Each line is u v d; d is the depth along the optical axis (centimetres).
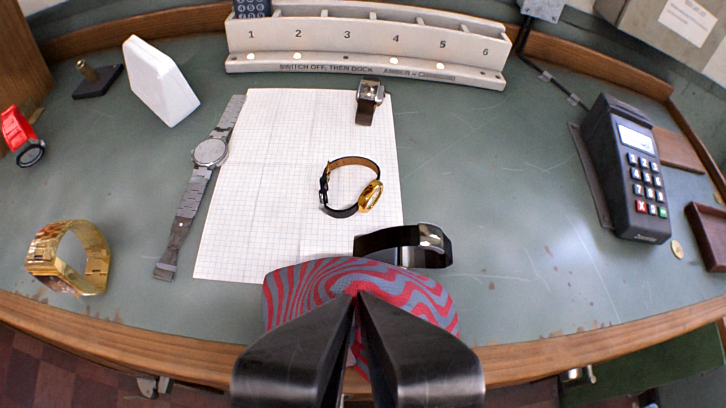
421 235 23.6
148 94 33.0
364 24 36.7
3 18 22.9
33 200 26.2
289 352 7.4
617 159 29.9
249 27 36.2
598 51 47.6
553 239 29.0
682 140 43.1
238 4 34.2
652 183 28.9
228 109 34.9
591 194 32.8
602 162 32.9
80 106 35.3
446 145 34.4
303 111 35.6
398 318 10.0
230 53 39.1
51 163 29.4
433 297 20.4
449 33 37.2
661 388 84.2
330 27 37.0
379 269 16.6
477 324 24.1
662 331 23.6
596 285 26.4
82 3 36.8
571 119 40.6
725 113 51.4
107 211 26.7
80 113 34.5
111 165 29.8
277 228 27.4
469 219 29.5
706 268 28.0
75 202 26.8
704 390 62.6
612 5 35.5
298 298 18.9
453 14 38.7
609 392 72.4
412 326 9.2
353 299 13.1
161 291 23.3
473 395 6.3
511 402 97.4
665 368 53.6
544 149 36.0
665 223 27.3
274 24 36.2
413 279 20.2
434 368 6.6
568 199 32.0
